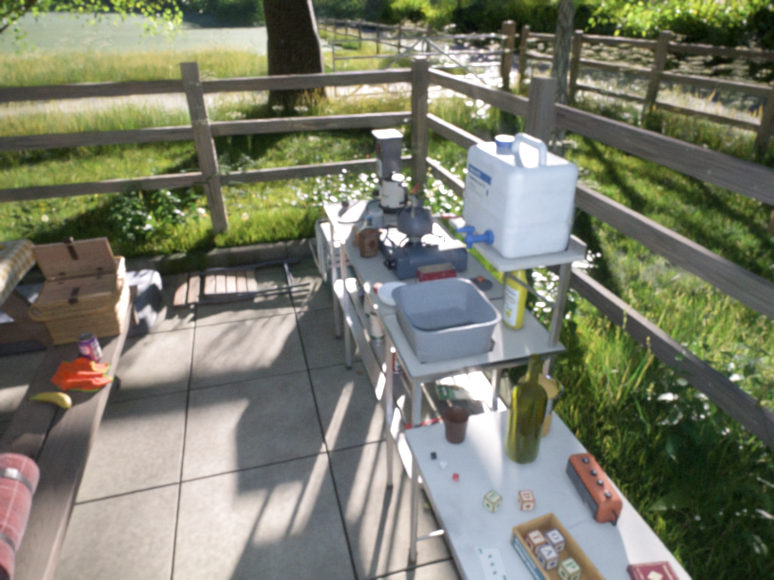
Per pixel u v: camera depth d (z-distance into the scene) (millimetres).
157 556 1821
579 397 2360
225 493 2053
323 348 2917
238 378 2689
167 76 12591
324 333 3051
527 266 1340
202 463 2190
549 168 1273
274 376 2699
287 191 5064
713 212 4426
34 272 3568
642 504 1844
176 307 3311
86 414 1803
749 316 2999
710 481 1941
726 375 1898
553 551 1131
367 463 2181
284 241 3998
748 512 1741
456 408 1476
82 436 1711
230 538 1879
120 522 1943
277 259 3926
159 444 2287
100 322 2188
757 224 4193
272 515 1963
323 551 1831
